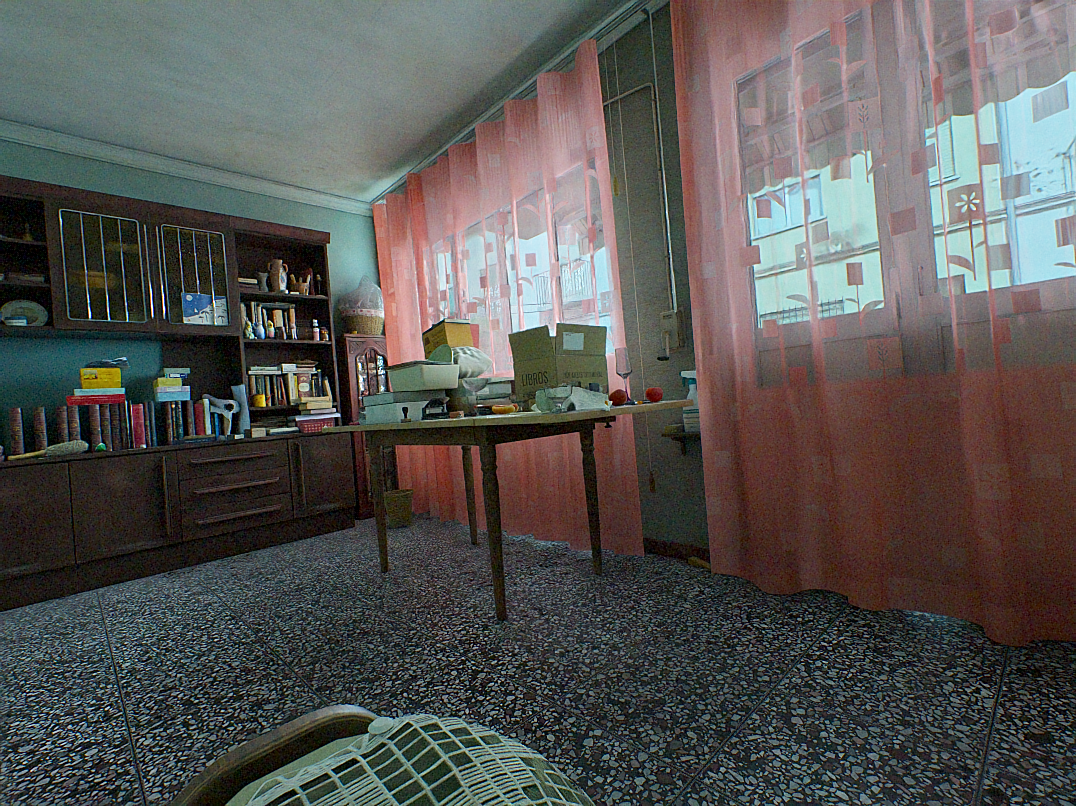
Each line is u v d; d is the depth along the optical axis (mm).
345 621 1954
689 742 1122
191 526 2943
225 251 3301
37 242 2725
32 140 2921
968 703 1180
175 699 1495
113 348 3113
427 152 3511
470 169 3136
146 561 2828
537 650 1593
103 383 2864
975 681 1260
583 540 2510
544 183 2578
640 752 1103
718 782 1003
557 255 2951
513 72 2750
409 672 1527
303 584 2448
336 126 3114
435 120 3137
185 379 3338
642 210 2402
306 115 2980
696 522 2287
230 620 2071
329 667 1602
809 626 1603
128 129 2982
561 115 2540
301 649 1747
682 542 2346
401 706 1353
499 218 2925
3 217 2821
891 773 992
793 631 1579
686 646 1540
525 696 1349
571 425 2124
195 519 2958
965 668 1317
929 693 1226
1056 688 1211
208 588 2518
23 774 1222
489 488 1825
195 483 2976
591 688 1360
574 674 1436
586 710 1266
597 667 1463
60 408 2743
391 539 3183
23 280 2721
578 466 2514
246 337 3387
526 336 2117
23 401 2837
